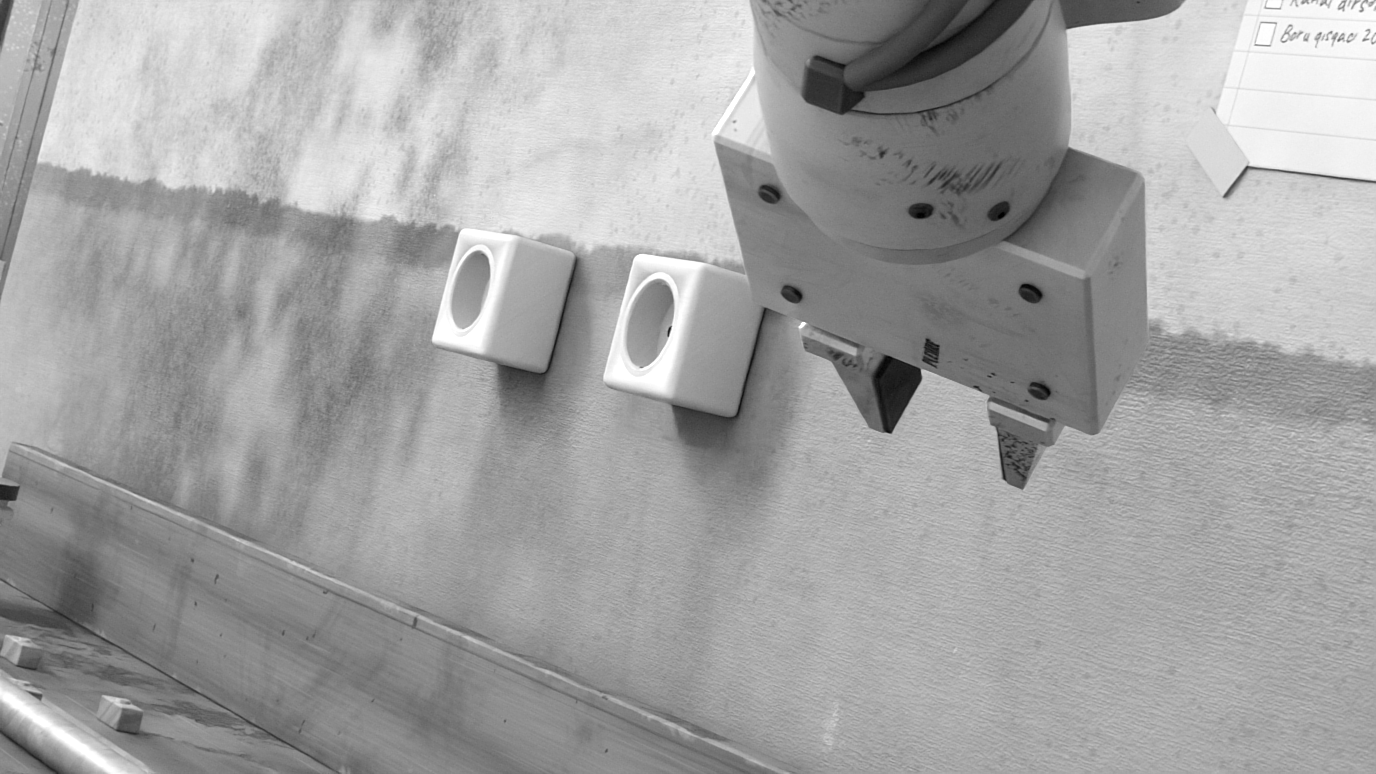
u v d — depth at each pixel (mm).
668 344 1222
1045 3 635
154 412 1815
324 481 1576
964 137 642
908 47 600
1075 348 713
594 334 1358
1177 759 956
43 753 1208
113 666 1605
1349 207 947
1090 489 1026
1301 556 929
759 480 1209
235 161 1796
